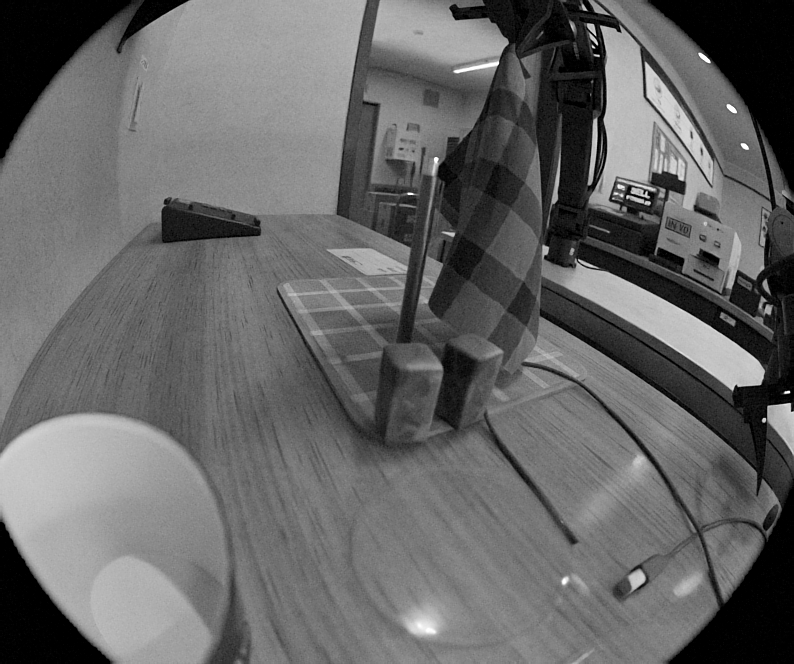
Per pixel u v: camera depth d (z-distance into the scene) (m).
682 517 0.134
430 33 2.304
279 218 0.849
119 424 0.079
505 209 0.210
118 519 0.087
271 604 0.096
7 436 0.105
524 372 0.268
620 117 1.344
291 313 0.315
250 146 0.800
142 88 0.406
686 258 0.941
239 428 0.180
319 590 0.106
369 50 0.776
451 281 0.233
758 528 0.090
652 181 1.204
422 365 0.162
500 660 0.080
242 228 0.605
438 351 0.283
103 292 0.321
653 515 0.140
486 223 0.216
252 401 0.203
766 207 2.086
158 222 0.756
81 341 0.223
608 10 0.902
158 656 0.054
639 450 0.193
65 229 0.254
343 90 0.826
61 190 0.223
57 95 0.117
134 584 0.079
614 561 0.117
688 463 0.177
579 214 0.553
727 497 0.137
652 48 1.178
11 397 0.135
